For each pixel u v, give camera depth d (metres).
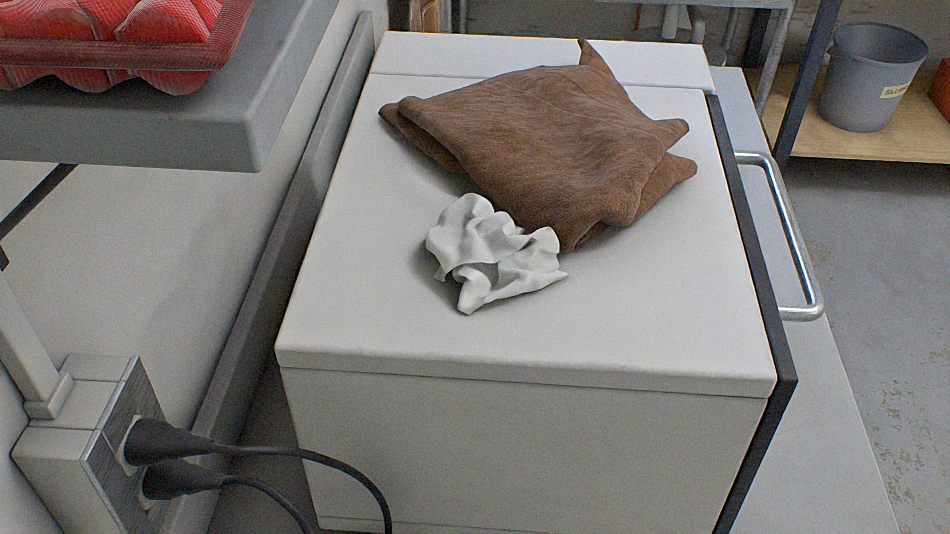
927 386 1.941
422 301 0.536
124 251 0.551
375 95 0.729
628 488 0.585
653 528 0.621
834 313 2.120
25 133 0.216
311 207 0.958
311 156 0.966
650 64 0.776
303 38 0.253
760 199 1.025
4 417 0.429
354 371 0.519
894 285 2.201
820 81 2.622
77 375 0.474
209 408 0.689
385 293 0.541
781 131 2.253
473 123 0.637
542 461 0.570
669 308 0.533
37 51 0.200
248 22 0.247
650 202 0.584
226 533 0.679
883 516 0.696
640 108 0.717
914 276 2.228
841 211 2.439
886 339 2.053
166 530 0.605
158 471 0.500
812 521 0.692
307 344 0.507
